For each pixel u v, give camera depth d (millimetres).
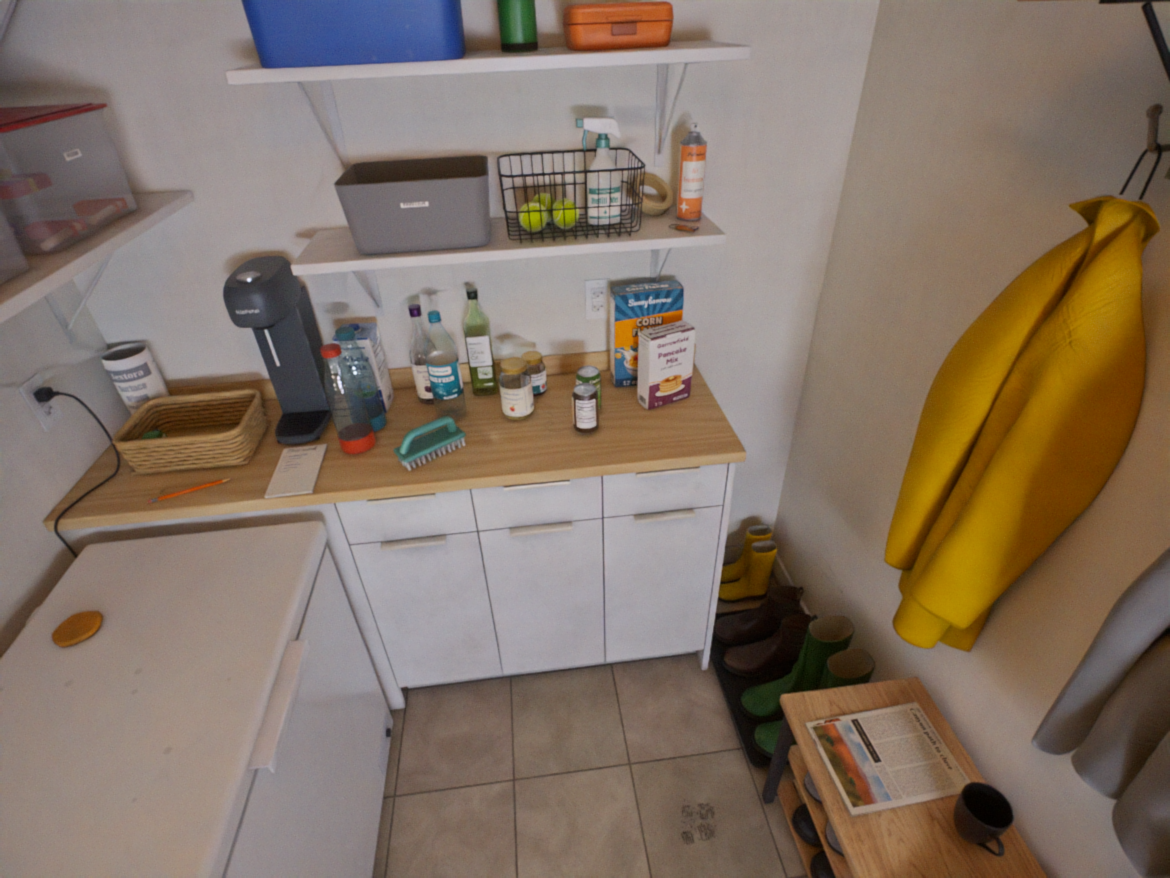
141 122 1367
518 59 1130
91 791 928
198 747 979
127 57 1299
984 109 1131
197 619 1190
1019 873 1135
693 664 2042
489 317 1725
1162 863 790
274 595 1233
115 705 1045
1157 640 834
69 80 1310
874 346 1557
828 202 1653
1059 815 1115
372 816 1579
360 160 1462
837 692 1443
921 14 1271
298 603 1230
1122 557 946
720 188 1599
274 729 1020
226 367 1717
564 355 1805
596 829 1642
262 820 1008
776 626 2079
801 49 1439
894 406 1496
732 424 2039
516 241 1403
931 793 1250
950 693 1389
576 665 2042
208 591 1247
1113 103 892
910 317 1402
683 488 1560
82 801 917
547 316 1744
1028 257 1065
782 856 1576
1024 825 1203
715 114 1497
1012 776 1222
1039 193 1031
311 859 1183
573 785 1737
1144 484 901
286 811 1097
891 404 1508
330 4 1040
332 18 1051
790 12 1395
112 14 1256
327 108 1390
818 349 1852
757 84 1470
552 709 1928
